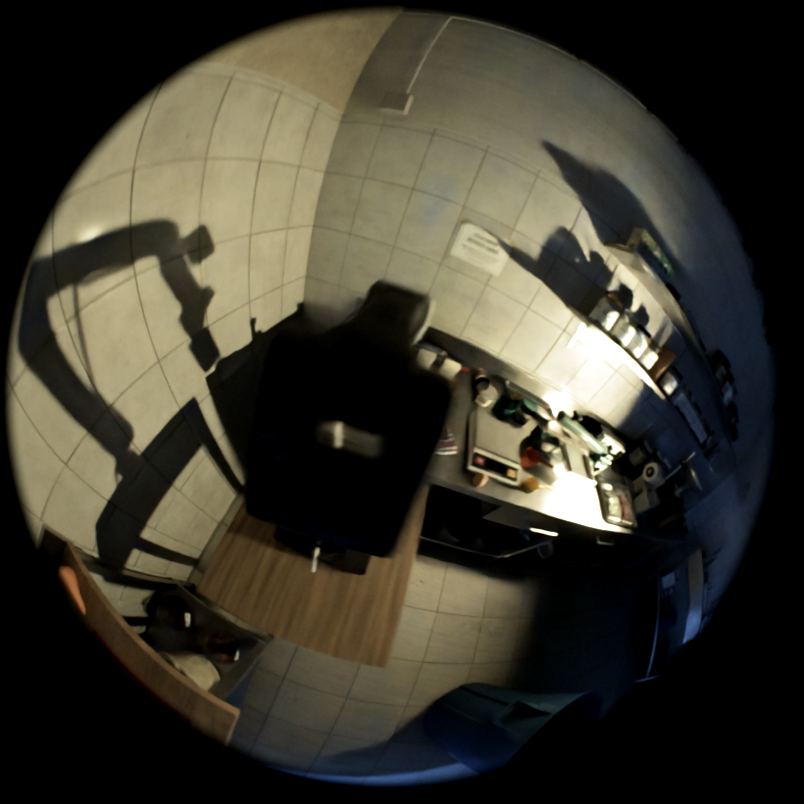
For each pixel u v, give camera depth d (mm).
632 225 424
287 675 507
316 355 95
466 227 710
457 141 493
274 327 966
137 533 383
